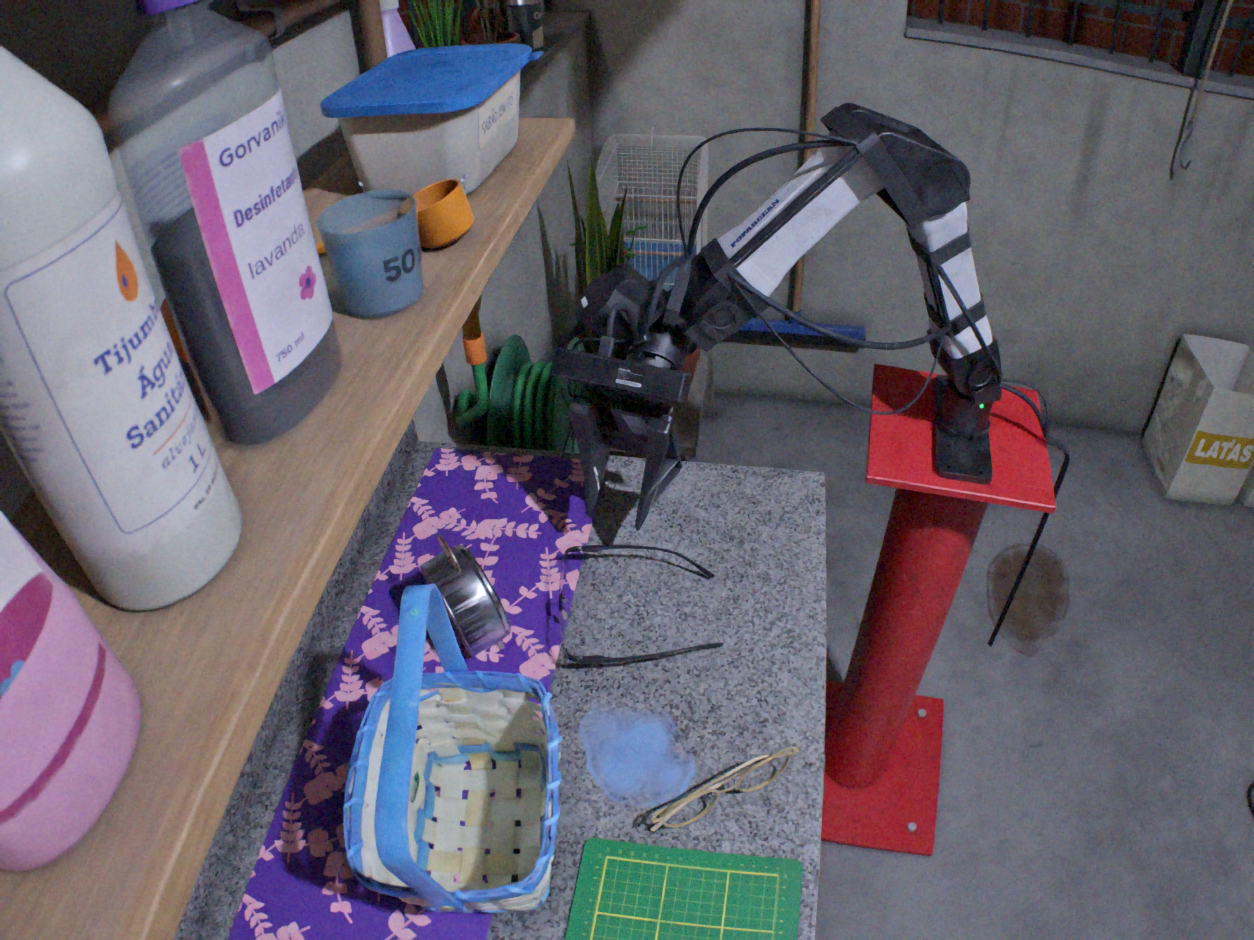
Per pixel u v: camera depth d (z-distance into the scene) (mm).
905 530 1102
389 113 561
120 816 261
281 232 370
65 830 241
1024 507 929
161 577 323
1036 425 1024
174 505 313
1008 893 1362
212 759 281
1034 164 1842
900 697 1332
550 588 867
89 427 269
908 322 2230
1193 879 1310
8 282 222
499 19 3333
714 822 673
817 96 1852
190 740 287
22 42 376
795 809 677
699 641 814
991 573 1949
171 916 245
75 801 244
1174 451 2048
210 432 426
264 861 645
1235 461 1954
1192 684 1646
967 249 814
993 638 1243
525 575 882
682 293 815
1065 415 2328
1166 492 2091
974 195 1939
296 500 383
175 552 322
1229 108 1595
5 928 225
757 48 1797
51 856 240
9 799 218
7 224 213
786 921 601
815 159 756
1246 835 1356
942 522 1052
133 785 271
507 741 695
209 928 597
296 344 400
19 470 432
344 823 566
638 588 867
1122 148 1747
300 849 656
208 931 595
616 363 749
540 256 1641
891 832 1477
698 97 1909
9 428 261
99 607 336
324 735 743
